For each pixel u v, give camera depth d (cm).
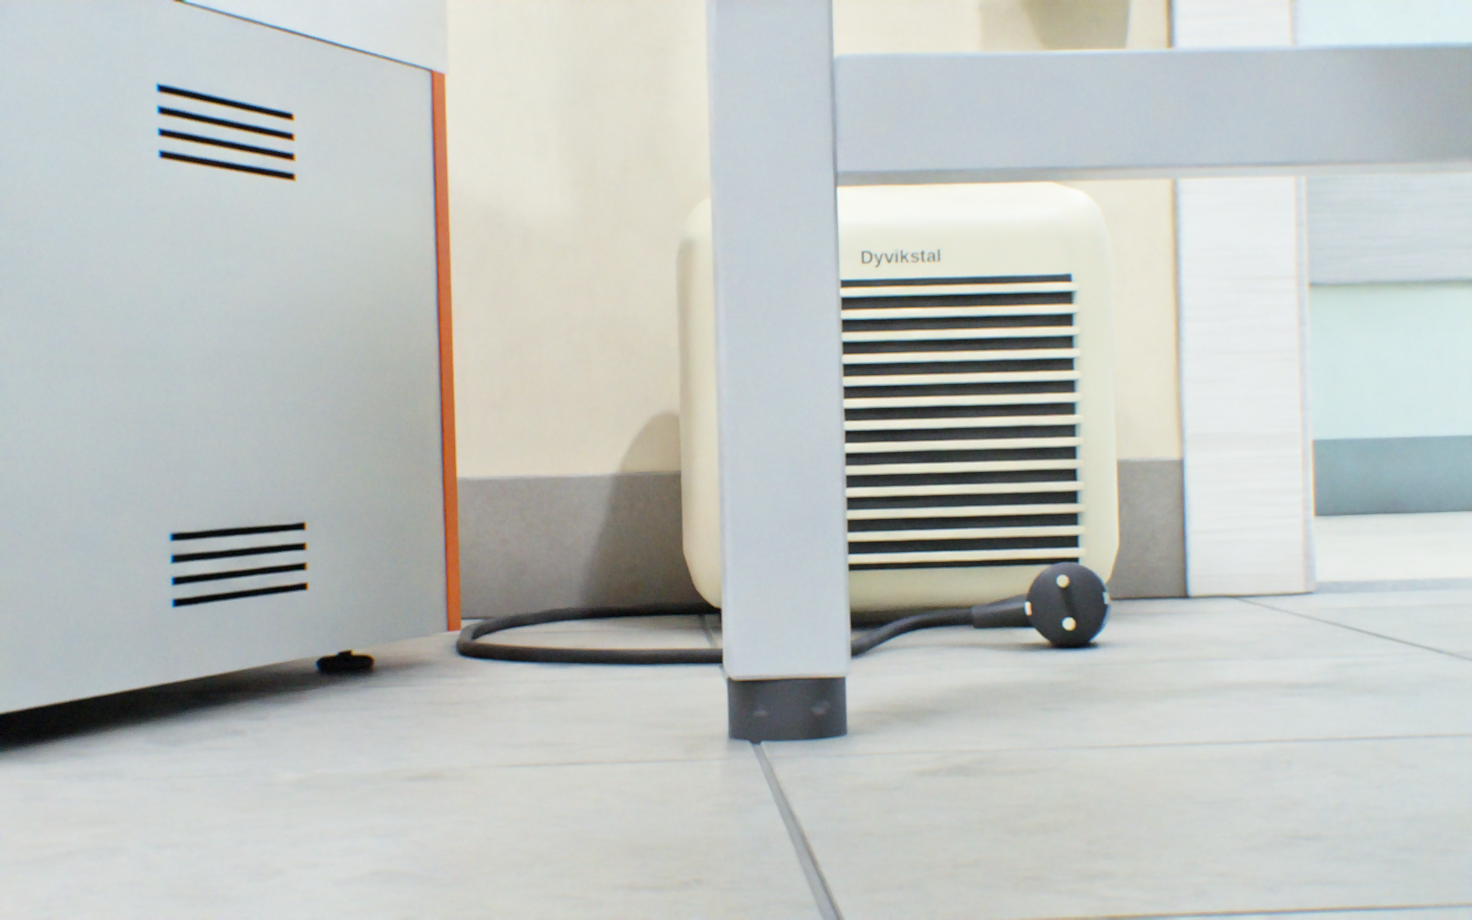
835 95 90.1
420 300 124.8
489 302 157.9
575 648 123.6
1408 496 293.5
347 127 118.3
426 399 125.2
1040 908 57.3
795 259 89.9
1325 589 163.6
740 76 89.8
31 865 67.3
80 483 97.8
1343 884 59.3
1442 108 91.2
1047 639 126.8
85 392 98.2
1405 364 293.9
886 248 139.3
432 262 126.1
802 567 90.1
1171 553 159.2
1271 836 66.5
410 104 124.3
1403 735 86.9
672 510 157.9
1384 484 293.3
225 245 108.0
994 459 139.6
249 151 130.8
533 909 58.9
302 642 113.3
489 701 107.0
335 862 66.4
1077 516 139.9
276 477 111.5
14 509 93.8
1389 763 80.1
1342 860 62.5
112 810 77.3
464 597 157.4
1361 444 293.2
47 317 96.0
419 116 125.2
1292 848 64.5
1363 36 293.3
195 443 105.5
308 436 114.3
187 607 104.6
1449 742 84.9
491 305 157.9
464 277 157.8
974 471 139.6
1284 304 158.8
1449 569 181.6
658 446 158.4
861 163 90.0
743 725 90.7
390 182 122.2
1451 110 91.2
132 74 101.7
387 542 121.1
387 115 122.0
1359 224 291.9
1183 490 159.2
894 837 68.0
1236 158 90.8
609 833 70.0
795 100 89.9
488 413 157.9
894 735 90.9
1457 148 91.2
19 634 94.0
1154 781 77.4
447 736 94.5
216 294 107.3
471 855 66.9
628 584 157.8
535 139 157.9
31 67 95.4
